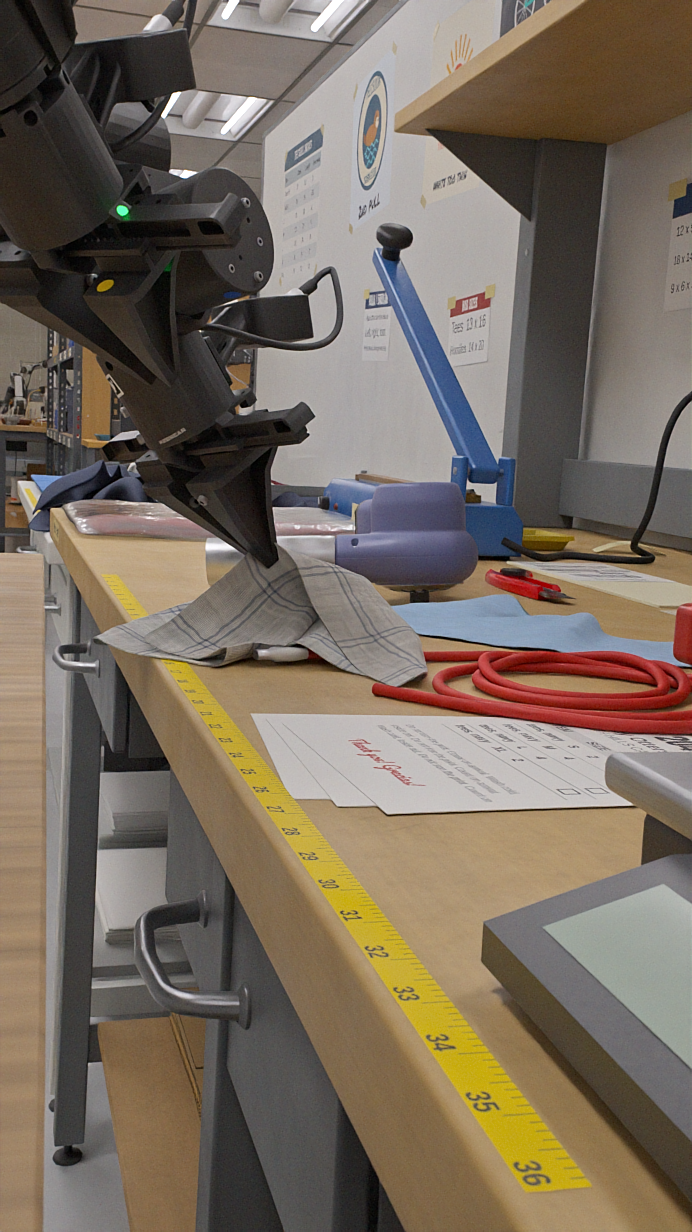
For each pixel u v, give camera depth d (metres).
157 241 0.602
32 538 3.270
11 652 0.716
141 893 2.301
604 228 1.931
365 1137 0.332
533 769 0.546
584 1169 0.259
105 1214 1.803
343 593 0.788
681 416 1.709
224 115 8.517
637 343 1.826
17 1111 0.256
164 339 0.668
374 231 3.049
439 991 0.331
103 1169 1.902
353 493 1.762
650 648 0.853
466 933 0.370
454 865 0.426
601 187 1.891
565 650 0.829
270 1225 0.722
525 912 0.334
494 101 1.673
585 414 1.974
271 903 0.439
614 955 0.304
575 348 1.918
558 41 1.417
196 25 6.282
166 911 0.759
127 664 0.873
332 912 0.380
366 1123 0.331
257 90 7.390
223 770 0.531
